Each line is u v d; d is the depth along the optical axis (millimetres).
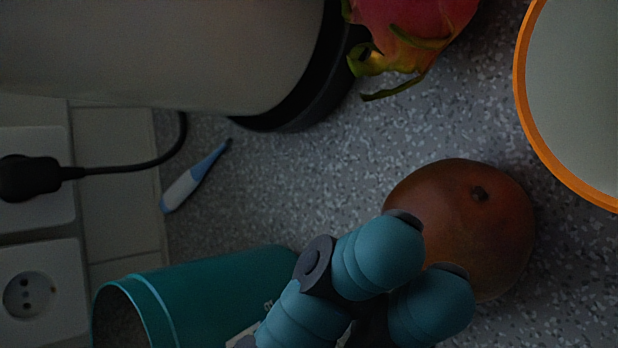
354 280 110
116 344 380
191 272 345
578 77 185
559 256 255
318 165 373
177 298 321
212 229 482
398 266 104
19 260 429
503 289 233
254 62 302
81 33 244
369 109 334
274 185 411
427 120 303
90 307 506
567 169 155
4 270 422
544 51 168
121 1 246
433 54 263
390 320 117
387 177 328
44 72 248
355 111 343
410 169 315
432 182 233
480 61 277
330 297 115
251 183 432
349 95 346
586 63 188
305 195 385
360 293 111
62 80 257
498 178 234
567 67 179
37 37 235
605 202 147
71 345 492
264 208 422
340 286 112
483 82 276
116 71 265
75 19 239
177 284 330
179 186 494
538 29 161
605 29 188
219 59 289
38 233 482
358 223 349
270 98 334
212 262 363
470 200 226
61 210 453
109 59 258
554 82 174
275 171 408
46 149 450
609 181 159
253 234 436
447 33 247
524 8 257
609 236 238
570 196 249
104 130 529
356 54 255
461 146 289
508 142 269
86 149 516
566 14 167
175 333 306
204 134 479
